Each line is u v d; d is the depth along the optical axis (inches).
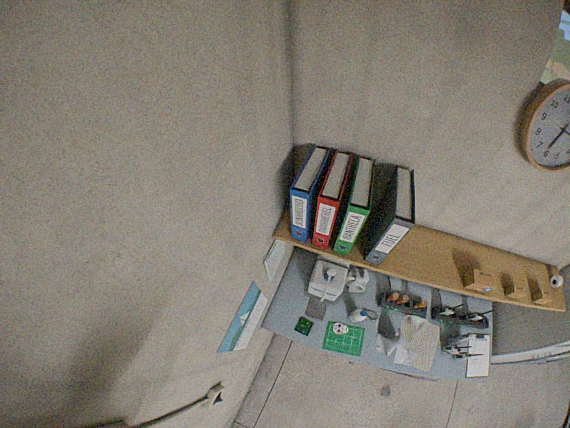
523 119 12.13
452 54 12.57
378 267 26.83
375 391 51.74
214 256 16.84
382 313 42.59
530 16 5.41
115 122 6.26
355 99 20.61
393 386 51.87
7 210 2.73
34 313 3.48
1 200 2.49
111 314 7.49
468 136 17.39
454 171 21.34
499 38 8.93
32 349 2.89
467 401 39.56
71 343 4.96
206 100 10.91
